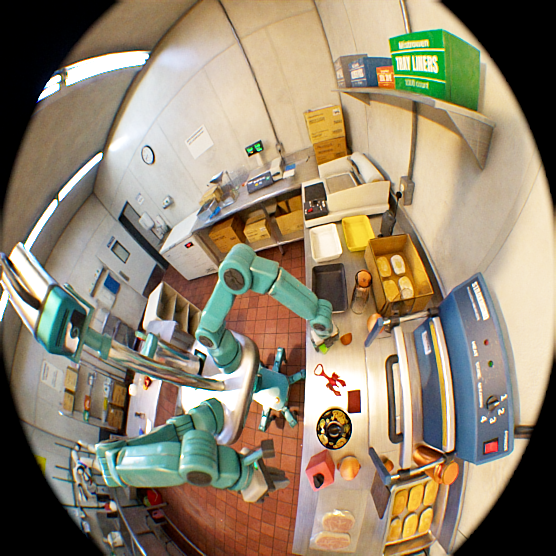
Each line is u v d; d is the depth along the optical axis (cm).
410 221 61.7
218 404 55.1
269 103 125.8
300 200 203.7
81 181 99.3
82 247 158.8
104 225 216.1
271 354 162.9
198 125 140.3
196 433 17.7
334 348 61.1
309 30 55.8
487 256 16.0
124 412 201.1
